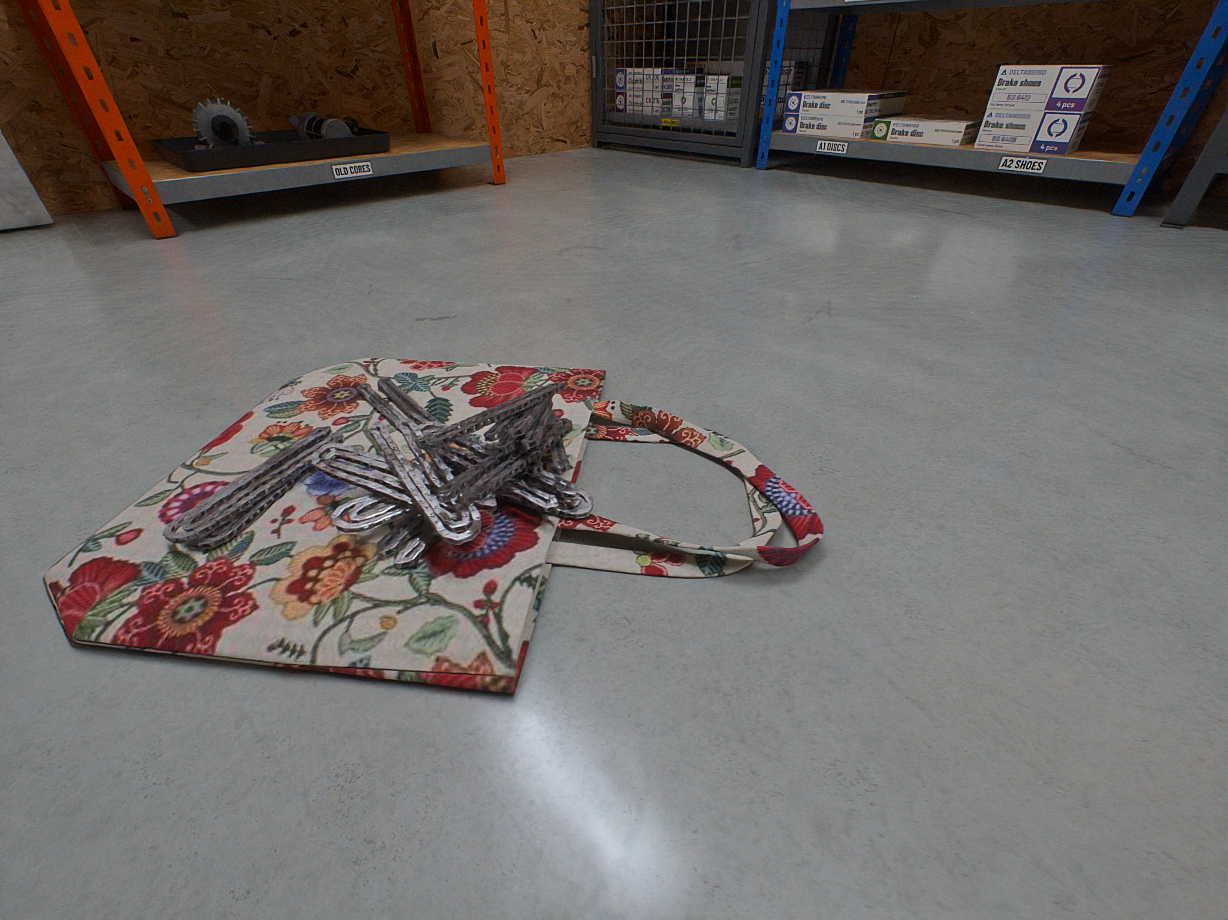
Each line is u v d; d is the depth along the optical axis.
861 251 1.084
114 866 0.263
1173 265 0.996
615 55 2.098
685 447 0.542
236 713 0.324
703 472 0.509
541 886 0.255
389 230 1.241
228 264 1.040
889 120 1.589
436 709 0.325
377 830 0.274
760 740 0.309
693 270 0.994
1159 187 1.509
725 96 1.932
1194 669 0.344
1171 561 0.417
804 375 0.663
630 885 0.256
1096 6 1.482
